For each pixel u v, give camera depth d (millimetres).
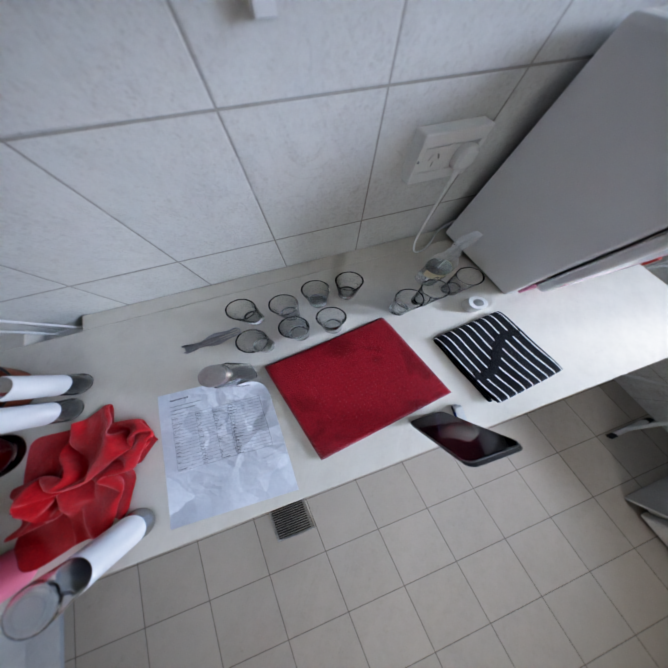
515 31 199
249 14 146
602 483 1044
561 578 910
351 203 351
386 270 475
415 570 915
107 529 288
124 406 359
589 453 1094
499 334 405
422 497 1016
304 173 273
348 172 292
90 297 381
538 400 369
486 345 398
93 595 877
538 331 420
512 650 828
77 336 408
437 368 390
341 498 1012
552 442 1113
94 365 386
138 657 813
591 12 202
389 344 396
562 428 1139
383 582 900
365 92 209
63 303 374
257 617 857
